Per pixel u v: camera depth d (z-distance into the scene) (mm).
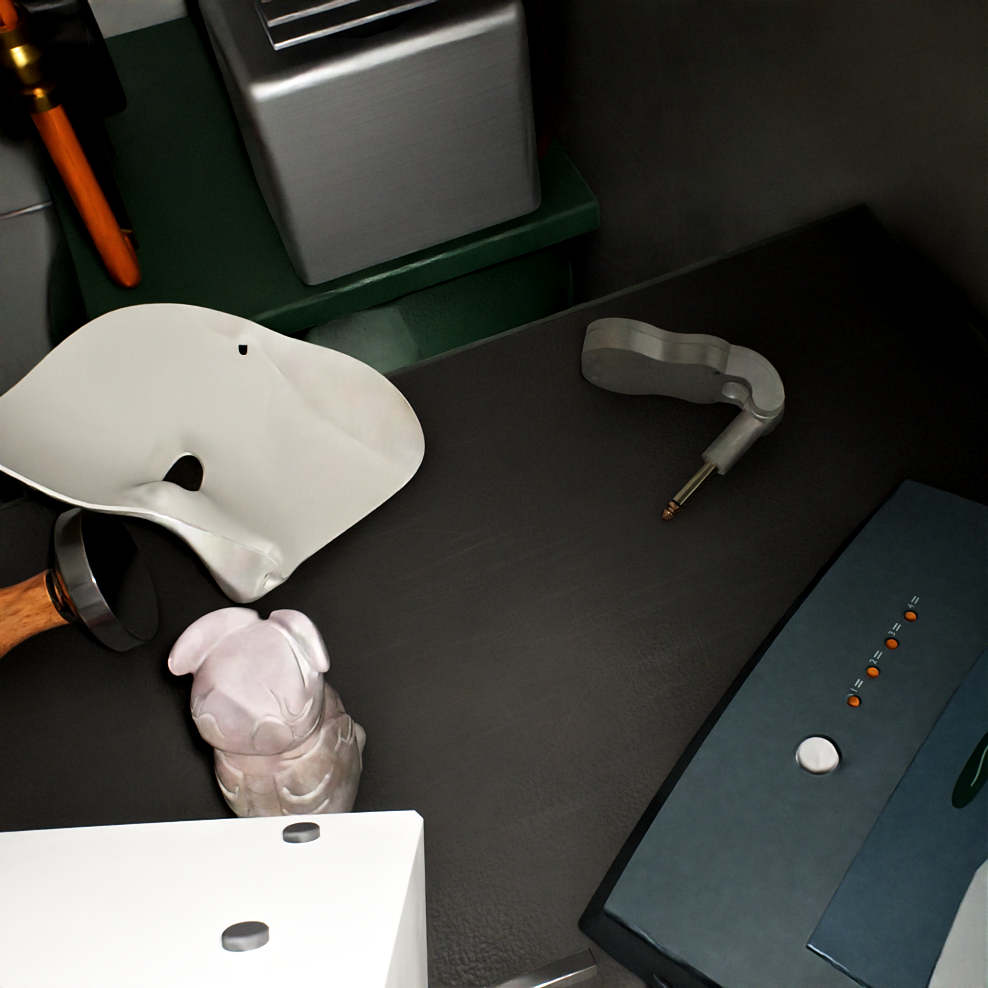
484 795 457
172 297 683
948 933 368
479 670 487
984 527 450
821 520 514
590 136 1071
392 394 556
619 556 512
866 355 563
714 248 892
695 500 525
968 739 400
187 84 791
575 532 521
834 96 667
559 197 703
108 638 475
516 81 625
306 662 393
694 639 487
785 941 372
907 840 383
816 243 607
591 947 424
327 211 640
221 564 477
